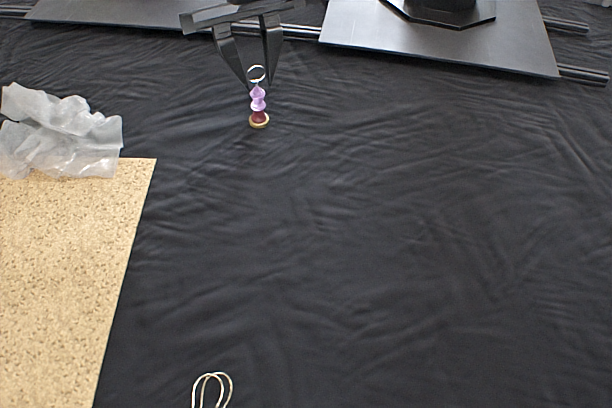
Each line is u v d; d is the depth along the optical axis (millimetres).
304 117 701
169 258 555
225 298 525
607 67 802
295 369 478
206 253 560
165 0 853
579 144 679
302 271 547
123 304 518
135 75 759
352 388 466
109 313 508
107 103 718
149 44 812
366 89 742
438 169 644
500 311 517
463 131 689
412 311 518
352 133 682
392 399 459
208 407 453
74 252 554
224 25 584
